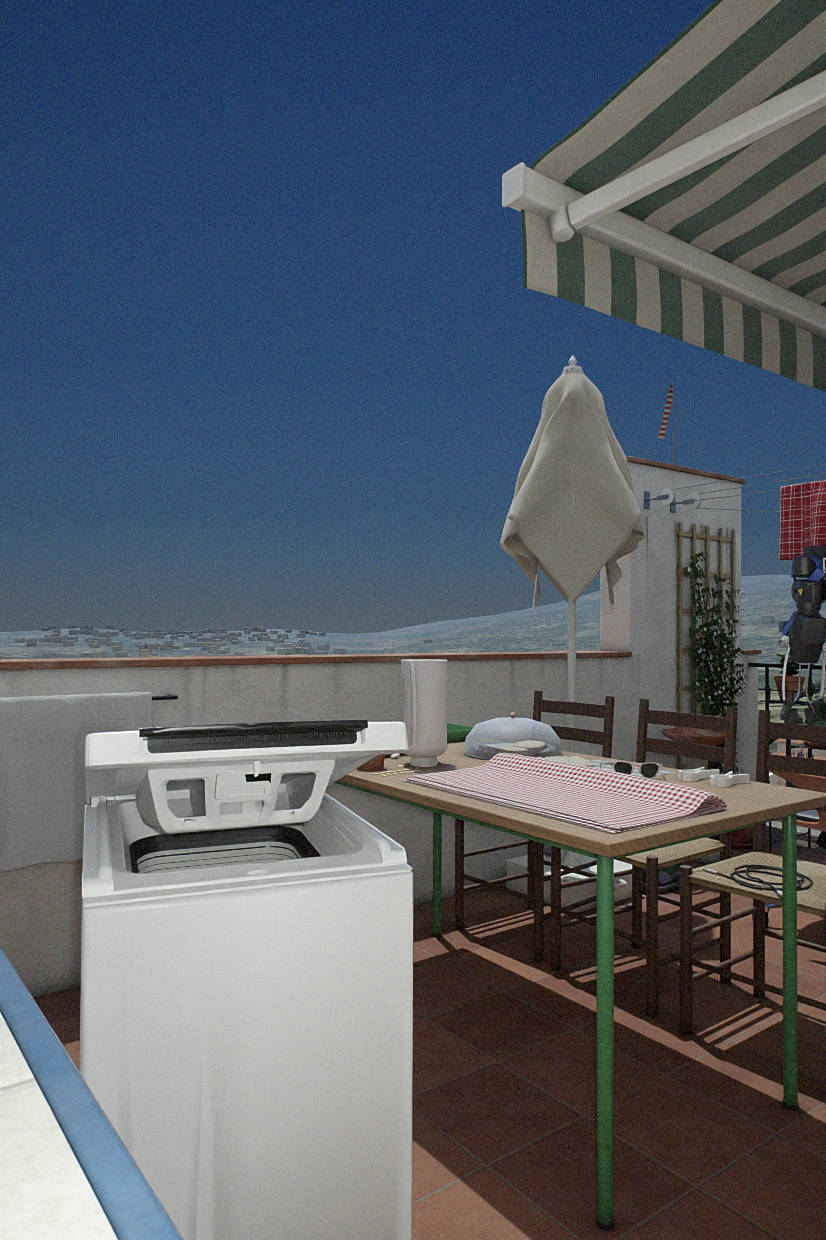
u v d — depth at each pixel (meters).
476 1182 1.683
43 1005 2.467
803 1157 1.771
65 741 2.490
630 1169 1.727
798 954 2.888
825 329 2.149
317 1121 1.005
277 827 1.407
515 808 1.767
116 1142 0.351
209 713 2.868
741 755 4.810
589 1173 1.713
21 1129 0.362
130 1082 0.931
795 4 1.249
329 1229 1.009
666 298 1.798
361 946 1.031
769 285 1.981
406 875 1.061
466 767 2.313
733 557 4.746
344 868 1.065
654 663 4.338
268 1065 0.982
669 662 4.414
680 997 2.323
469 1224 1.564
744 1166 1.739
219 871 1.037
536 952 2.809
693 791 1.773
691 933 2.314
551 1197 1.640
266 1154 0.980
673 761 4.426
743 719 4.825
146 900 0.954
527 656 3.765
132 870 1.177
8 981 0.511
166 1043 0.944
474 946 2.942
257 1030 0.978
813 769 2.474
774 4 1.244
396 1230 1.048
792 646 1.652
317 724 1.038
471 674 3.584
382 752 1.085
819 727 2.472
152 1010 0.940
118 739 0.956
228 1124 0.965
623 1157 1.766
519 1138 1.829
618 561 4.289
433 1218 1.580
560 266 1.597
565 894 3.322
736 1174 1.713
